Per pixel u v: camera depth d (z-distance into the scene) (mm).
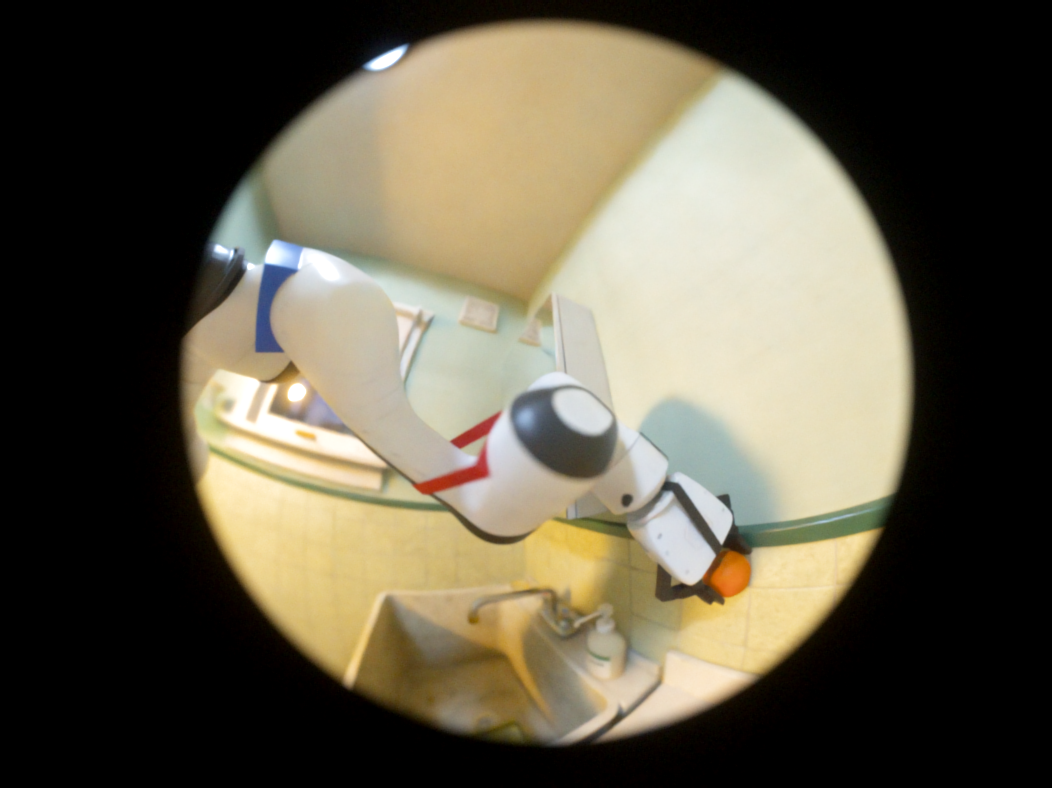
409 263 910
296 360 82
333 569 256
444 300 947
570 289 754
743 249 201
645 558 251
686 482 169
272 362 103
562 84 241
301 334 75
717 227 240
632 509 168
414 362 736
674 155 307
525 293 1231
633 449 175
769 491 139
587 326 531
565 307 517
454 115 311
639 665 125
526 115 354
